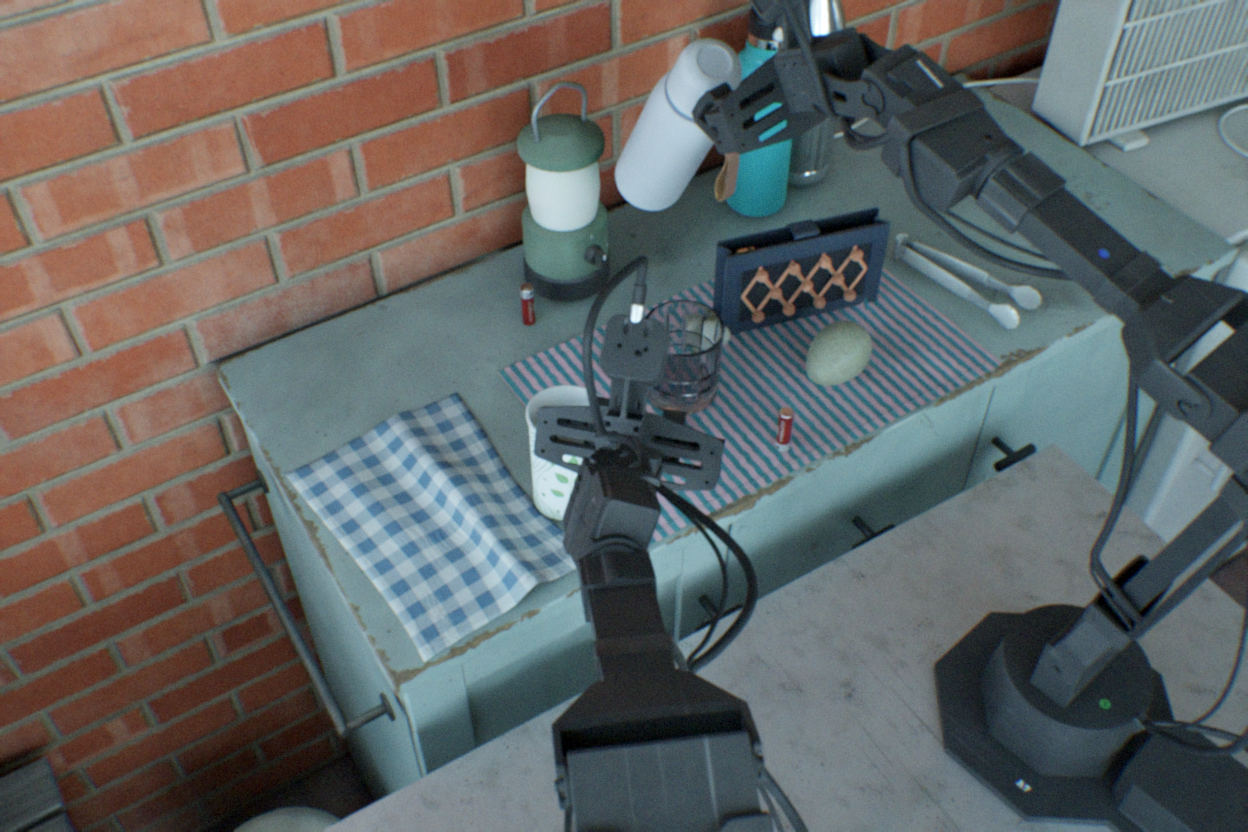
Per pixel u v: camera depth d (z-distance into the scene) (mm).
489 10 1232
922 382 1277
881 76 862
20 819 1446
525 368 1297
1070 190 1504
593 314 840
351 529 1152
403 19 1185
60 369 1224
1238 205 1511
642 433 943
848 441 1221
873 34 1560
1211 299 791
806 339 1325
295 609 1645
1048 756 1026
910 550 1225
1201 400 749
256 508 1490
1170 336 769
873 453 1273
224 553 1506
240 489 1303
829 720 1095
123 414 1295
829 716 1098
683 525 1150
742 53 1355
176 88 1105
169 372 1294
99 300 1196
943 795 1045
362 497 1171
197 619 1553
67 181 1103
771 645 1150
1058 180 834
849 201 1495
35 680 1466
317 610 1477
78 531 1360
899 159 840
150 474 1366
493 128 1326
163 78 1093
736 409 1252
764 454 1209
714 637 1157
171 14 1061
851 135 891
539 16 1272
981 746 1066
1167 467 1682
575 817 575
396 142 1269
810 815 1034
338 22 1150
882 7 1538
